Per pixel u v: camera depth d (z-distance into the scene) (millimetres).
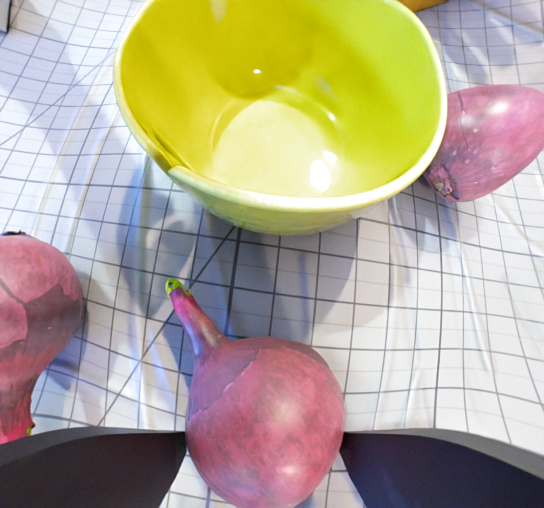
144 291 143
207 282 145
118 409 125
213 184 67
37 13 203
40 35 197
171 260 147
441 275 150
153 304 141
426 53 93
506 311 144
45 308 92
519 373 135
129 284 143
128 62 85
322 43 141
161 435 69
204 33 126
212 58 142
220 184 67
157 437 66
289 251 151
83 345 133
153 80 109
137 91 93
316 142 160
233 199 67
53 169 162
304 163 156
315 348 138
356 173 146
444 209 162
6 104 176
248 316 142
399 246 153
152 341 136
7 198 155
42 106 177
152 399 128
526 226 162
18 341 85
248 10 126
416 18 95
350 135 158
